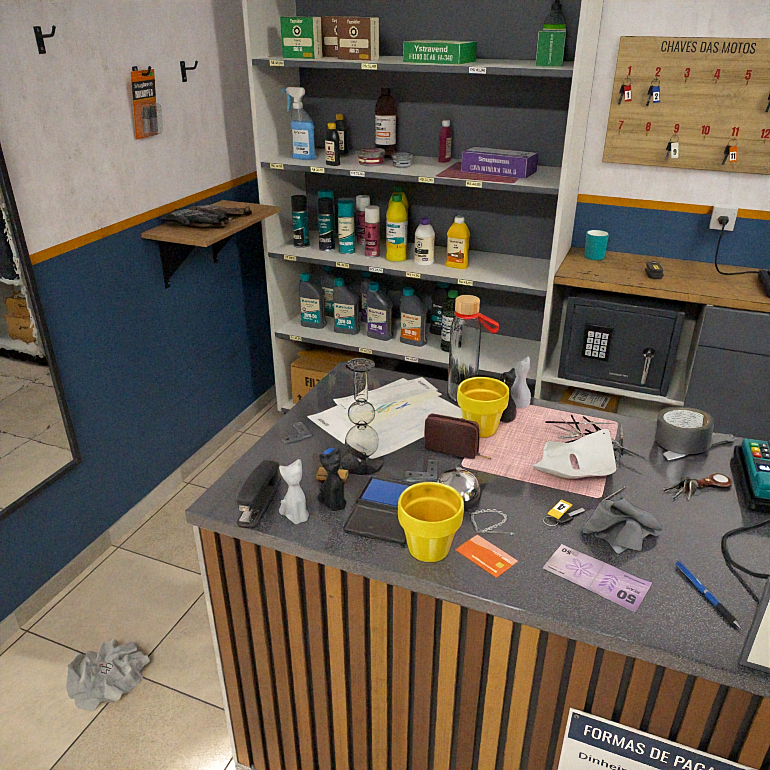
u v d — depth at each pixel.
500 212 2.703
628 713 1.047
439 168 2.521
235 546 1.227
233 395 3.064
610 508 1.151
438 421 1.344
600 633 0.987
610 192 2.525
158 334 2.518
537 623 1.023
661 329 2.340
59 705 1.925
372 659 1.221
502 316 2.898
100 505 2.402
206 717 1.893
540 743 1.153
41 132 1.905
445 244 2.850
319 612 1.218
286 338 2.951
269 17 2.501
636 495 1.260
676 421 1.433
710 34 2.199
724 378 2.303
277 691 1.381
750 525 1.179
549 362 2.676
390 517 1.201
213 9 2.466
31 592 2.183
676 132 2.344
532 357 2.754
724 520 1.200
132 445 2.499
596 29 2.236
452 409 1.523
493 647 1.092
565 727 1.112
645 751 1.063
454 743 1.255
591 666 1.032
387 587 1.126
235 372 3.044
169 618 2.196
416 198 2.808
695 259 2.517
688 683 0.989
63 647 2.097
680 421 1.432
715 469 1.330
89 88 2.027
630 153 2.427
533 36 2.385
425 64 2.250
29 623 2.178
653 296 2.288
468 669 1.139
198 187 2.573
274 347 2.995
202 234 2.318
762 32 2.147
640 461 1.353
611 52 2.325
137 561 2.419
